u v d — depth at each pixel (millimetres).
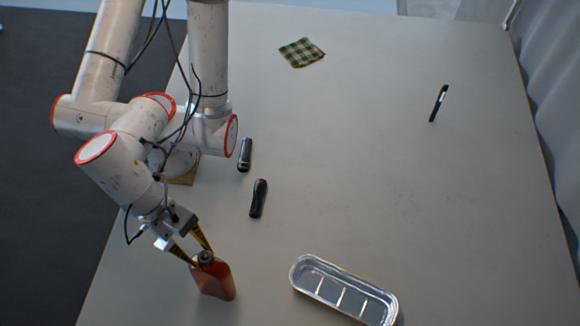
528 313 1030
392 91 1437
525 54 1501
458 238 1137
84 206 2091
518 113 1395
